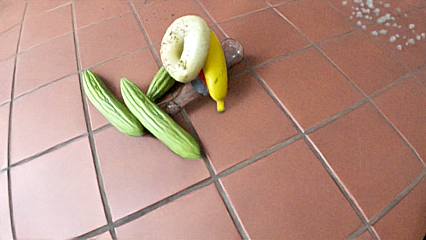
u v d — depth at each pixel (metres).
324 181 0.292
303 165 0.306
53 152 0.328
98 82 0.361
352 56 0.418
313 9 0.505
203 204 0.283
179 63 0.302
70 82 0.405
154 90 0.356
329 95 0.369
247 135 0.334
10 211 0.278
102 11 0.530
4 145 0.336
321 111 0.352
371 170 0.296
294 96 0.370
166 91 0.374
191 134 0.339
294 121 0.346
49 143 0.336
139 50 0.446
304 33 0.457
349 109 0.355
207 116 0.354
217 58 0.315
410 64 0.406
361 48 0.431
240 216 0.274
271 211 0.275
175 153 0.322
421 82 0.381
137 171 0.309
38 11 0.559
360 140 0.322
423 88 0.372
